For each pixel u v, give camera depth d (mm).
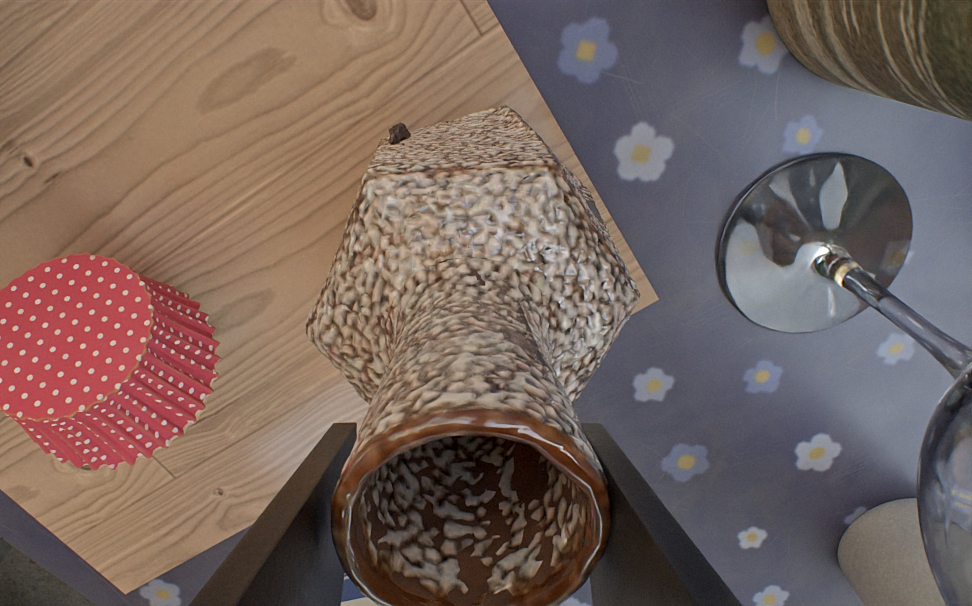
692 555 75
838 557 316
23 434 287
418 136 205
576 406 282
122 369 202
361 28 220
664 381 277
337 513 100
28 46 222
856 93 229
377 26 219
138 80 226
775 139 236
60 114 231
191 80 226
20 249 252
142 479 297
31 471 295
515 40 222
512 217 151
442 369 108
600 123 233
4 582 1357
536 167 154
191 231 249
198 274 256
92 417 204
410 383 108
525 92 228
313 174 240
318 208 245
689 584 68
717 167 240
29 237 250
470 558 120
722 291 260
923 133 235
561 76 227
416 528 120
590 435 124
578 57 224
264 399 280
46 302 211
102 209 245
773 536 313
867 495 303
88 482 298
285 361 272
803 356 272
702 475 298
